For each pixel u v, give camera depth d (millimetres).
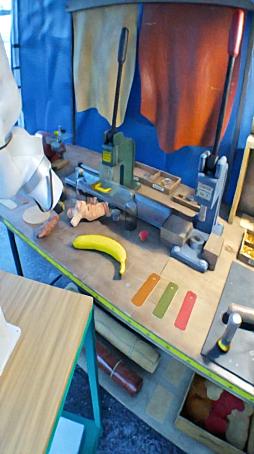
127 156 834
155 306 512
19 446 291
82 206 699
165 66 838
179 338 458
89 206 719
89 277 567
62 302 514
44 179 453
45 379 381
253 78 732
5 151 353
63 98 1314
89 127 1291
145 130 1095
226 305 519
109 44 907
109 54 923
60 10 1088
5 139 382
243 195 834
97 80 1022
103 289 543
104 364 985
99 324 1128
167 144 947
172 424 865
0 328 376
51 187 464
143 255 640
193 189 963
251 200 821
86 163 1092
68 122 1362
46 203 470
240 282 576
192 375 1022
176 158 1056
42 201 466
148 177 1004
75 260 607
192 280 581
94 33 941
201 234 697
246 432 786
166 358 1098
